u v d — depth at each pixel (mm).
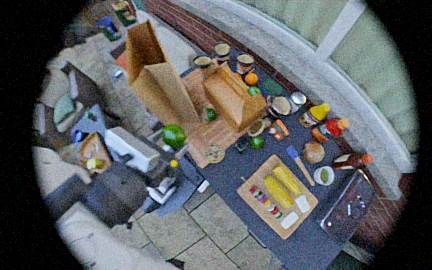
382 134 387
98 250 102
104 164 1000
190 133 579
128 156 158
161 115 383
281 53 516
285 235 449
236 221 1268
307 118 531
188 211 1295
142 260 162
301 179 524
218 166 543
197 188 1275
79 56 2041
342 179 516
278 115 525
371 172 420
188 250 1177
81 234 93
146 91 280
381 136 395
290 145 564
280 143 567
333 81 462
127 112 1608
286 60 505
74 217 104
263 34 551
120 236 1186
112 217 139
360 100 405
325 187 510
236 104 480
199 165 543
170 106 405
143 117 1583
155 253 1153
